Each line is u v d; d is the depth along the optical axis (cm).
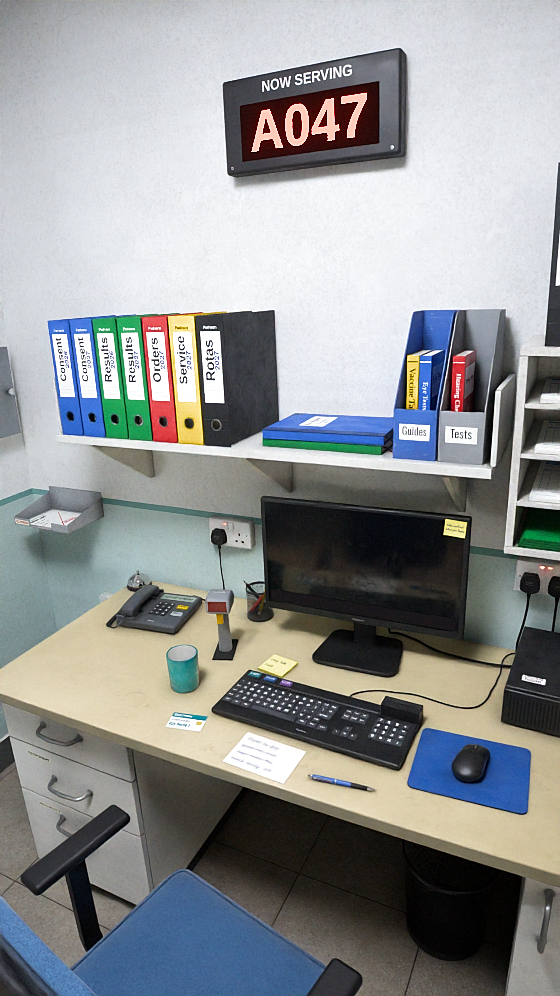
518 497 127.0
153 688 157.5
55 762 166.7
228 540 196.0
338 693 152.7
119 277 188.3
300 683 154.5
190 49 157.7
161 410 160.3
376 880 183.6
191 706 150.0
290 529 163.3
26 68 180.3
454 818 114.5
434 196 143.9
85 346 164.7
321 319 165.0
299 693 150.6
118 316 181.5
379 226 151.3
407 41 136.2
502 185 137.1
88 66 171.5
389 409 164.4
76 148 181.2
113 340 160.1
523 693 134.4
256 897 179.8
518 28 126.5
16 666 168.9
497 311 142.9
